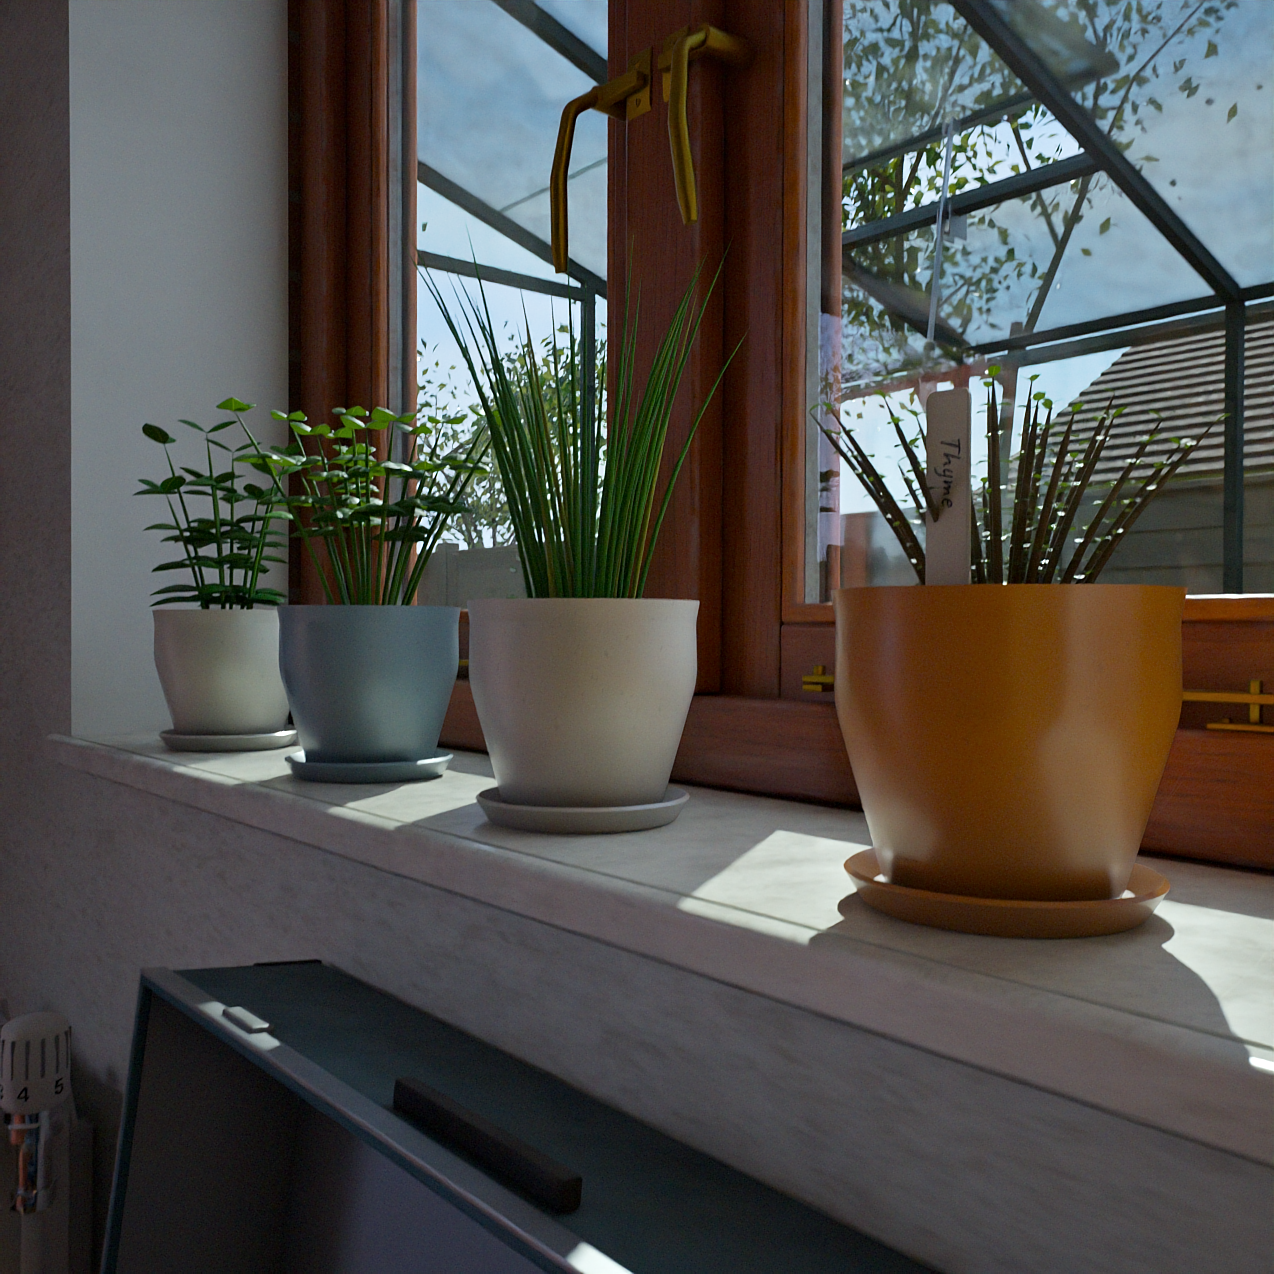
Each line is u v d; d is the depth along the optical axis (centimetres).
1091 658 34.3
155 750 88.8
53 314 104.5
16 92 114.2
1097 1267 29.6
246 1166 59.6
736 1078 39.3
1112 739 34.7
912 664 35.8
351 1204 55.9
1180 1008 29.0
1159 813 48.4
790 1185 37.4
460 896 50.5
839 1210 35.9
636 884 42.6
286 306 112.4
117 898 90.6
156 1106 56.8
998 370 32.8
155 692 104.9
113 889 91.4
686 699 55.5
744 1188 37.1
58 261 103.2
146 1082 56.5
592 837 52.2
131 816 88.1
